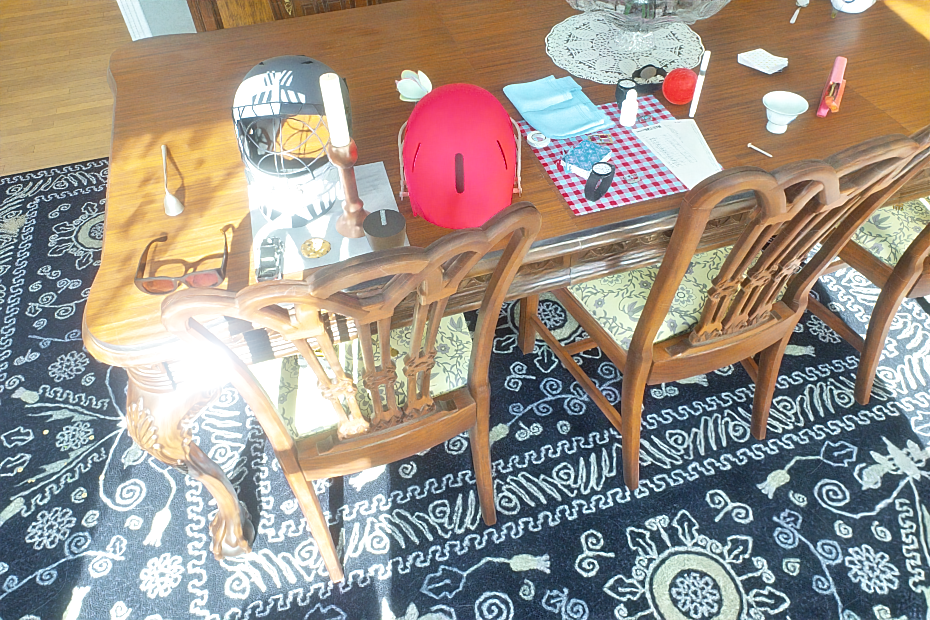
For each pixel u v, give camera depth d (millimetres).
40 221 2473
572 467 1741
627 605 1507
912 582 1524
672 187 1274
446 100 1123
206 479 1390
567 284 1305
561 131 1385
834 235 1348
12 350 2060
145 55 1688
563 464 1748
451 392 1387
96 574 1587
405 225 1134
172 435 1205
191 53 1689
